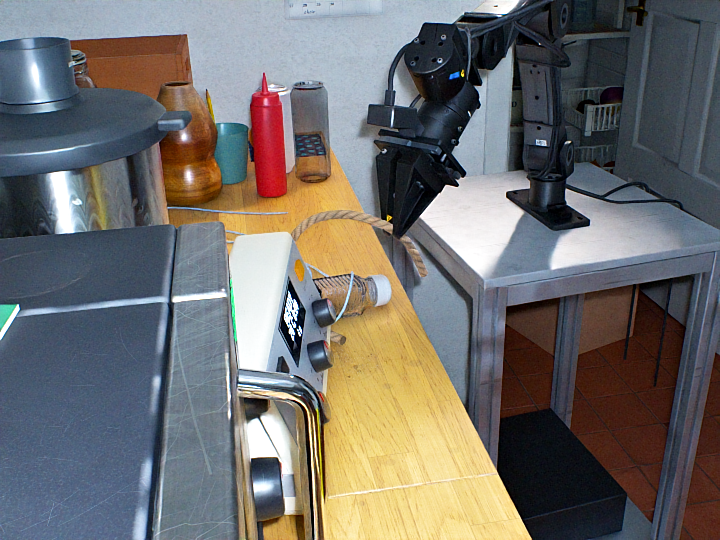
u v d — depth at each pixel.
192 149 1.265
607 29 3.177
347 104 1.695
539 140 1.324
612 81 3.345
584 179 1.585
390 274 1.044
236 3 1.568
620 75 3.273
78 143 0.560
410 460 0.695
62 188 0.573
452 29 0.894
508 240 1.312
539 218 1.384
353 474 0.680
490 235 1.334
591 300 2.459
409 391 0.793
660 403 2.280
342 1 1.580
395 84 1.695
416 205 0.964
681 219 1.376
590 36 3.101
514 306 2.660
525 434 1.763
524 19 1.058
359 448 0.712
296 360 0.674
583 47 3.527
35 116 0.591
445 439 0.720
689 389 1.409
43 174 0.564
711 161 2.426
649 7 2.652
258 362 0.590
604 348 2.566
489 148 1.783
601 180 1.577
